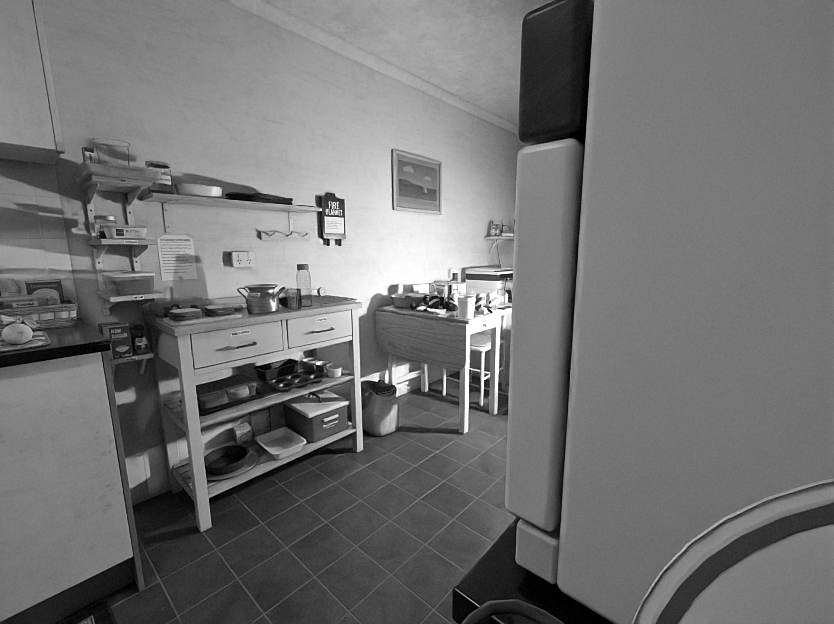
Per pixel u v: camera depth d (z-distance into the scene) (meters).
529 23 0.250
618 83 0.219
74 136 1.468
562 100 0.243
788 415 0.189
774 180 0.181
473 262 3.615
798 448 0.188
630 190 0.222
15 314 1.250
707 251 0.202
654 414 0.230
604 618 0.285
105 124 1.532
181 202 1.697
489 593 0.307
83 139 1.488
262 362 2.143
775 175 0.181
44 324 1.307
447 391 3.114
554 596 0.304
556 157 0.250
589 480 0.262
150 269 1.699
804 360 0.183
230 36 1.837
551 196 0.256
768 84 0.179
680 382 0.218
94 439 1.160
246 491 1.842
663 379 0.224
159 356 1.690
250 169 1.977
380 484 1.890
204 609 1.238
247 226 1.997
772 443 0.195
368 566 1.402
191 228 1.803
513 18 2.041
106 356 1.159
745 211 0.190
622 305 0.234
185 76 1.718
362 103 2.458
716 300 0.202
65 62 1.428
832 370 0.177
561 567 0.287
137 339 1.577
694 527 0.223
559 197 0.252
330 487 1.868
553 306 0.265
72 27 1.431
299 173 2.184
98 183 1.375
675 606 0.136
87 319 1.557
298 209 2.026
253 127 1.965
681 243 0.209
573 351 0.259
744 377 0.199
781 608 0.123
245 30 1.885
